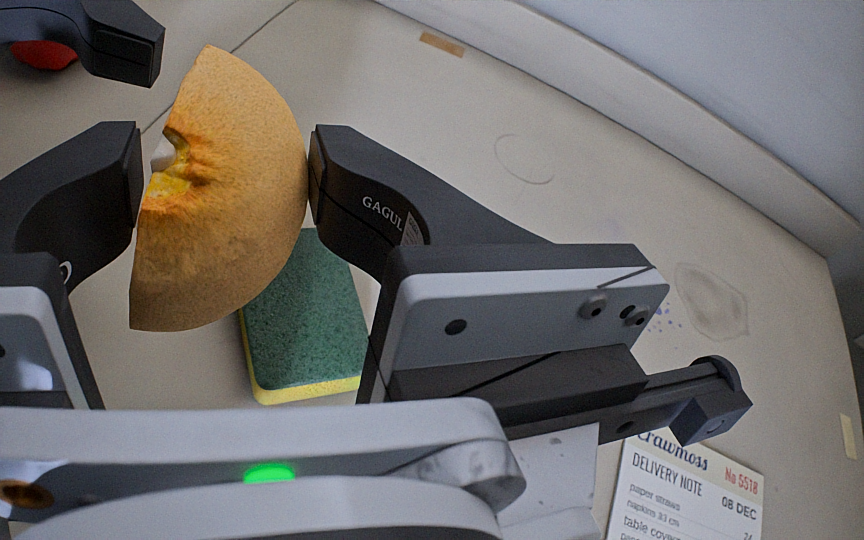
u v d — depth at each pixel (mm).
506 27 524
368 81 457
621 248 79
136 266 95
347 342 275
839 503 369
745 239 537
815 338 488
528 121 505
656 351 391
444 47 532
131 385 252
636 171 525
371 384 77
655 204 504
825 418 423
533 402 68
